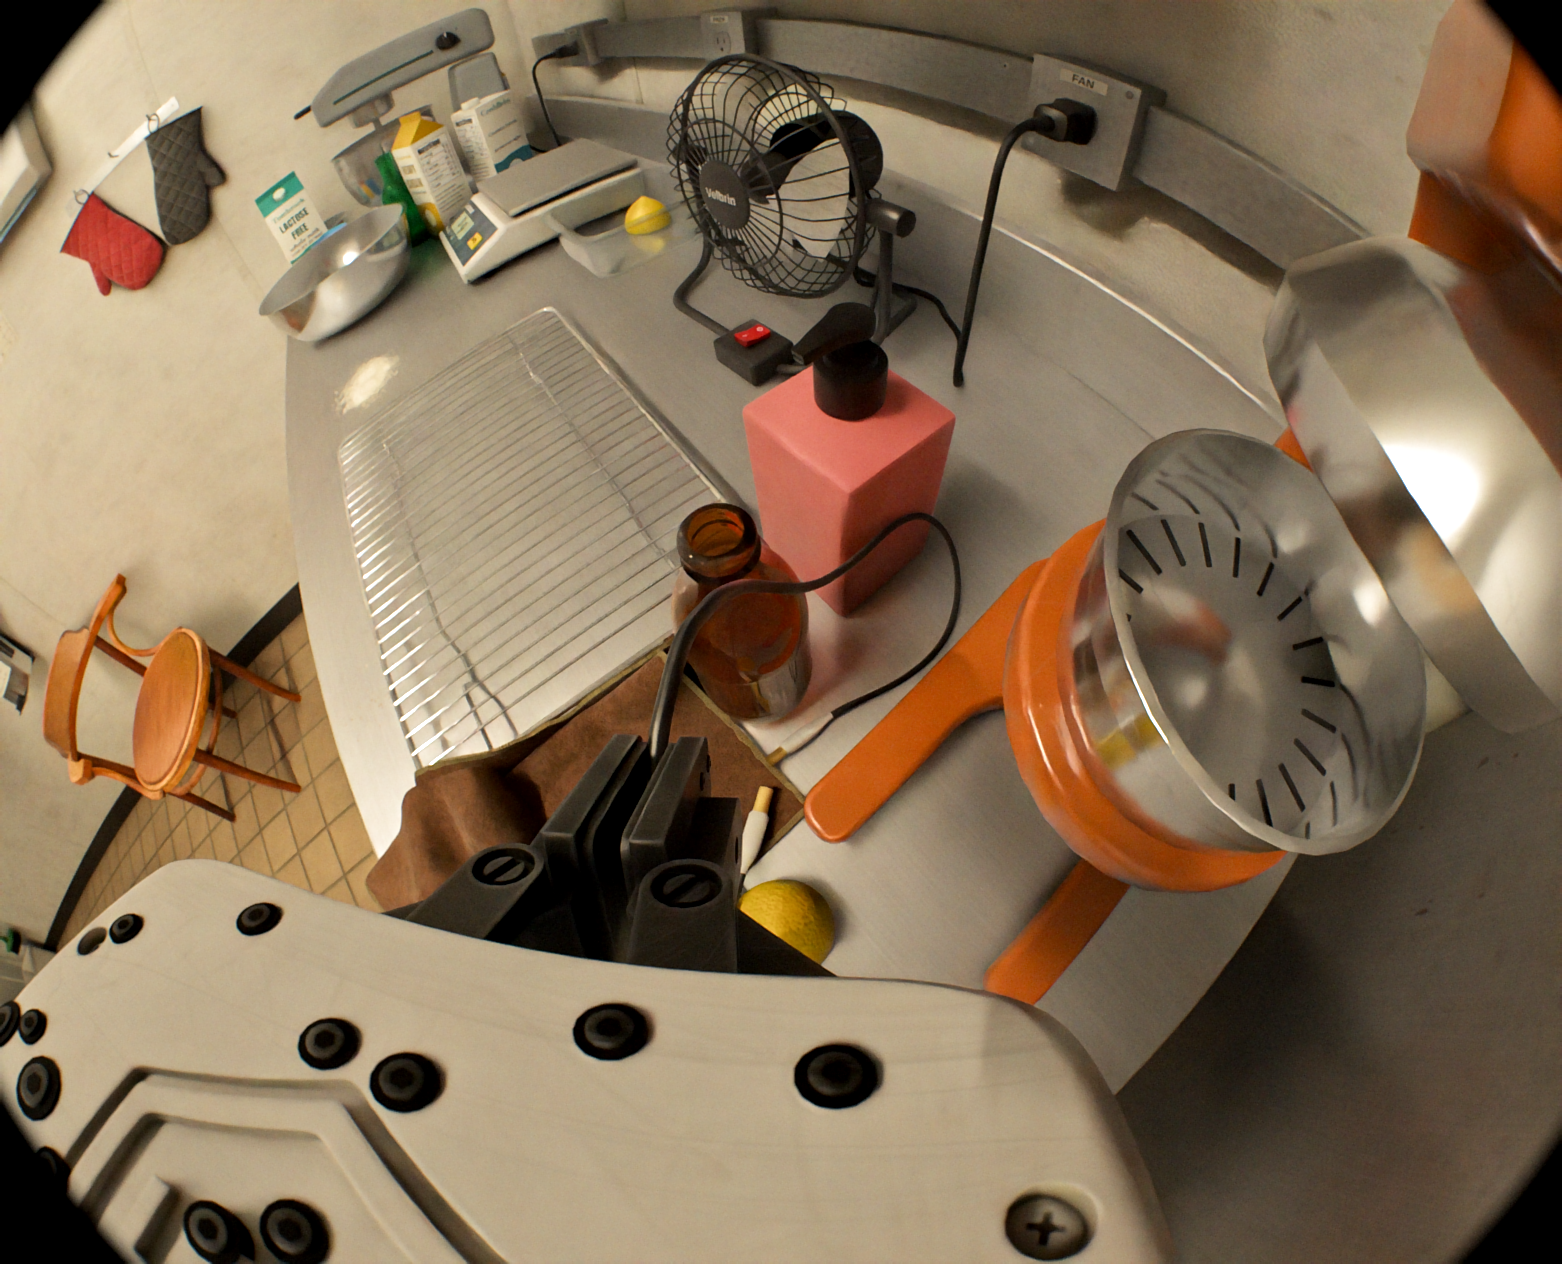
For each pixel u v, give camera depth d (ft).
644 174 2.309
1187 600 0.456
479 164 2.125
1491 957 0.287
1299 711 0.406
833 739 1.077
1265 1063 0.652
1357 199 0.522
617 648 1.180
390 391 1.667
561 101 2.568
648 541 1.277
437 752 1.093
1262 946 1.007
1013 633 0.528
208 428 2.886
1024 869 0.947
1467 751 0.680
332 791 3.957
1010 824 0.985
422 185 1.904
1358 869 0.861
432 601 1.154
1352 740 0.366
